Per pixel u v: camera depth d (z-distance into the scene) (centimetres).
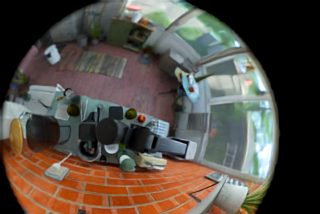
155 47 131.9
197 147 135.0
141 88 153.7
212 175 62.8
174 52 120.6
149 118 69.8
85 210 14.5
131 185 39.2
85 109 47.5
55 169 22.3
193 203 26.4
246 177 34.5
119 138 17.9
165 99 179.2
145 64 150.9
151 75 159.6
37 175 13.2
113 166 56.8
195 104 154.3
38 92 27.8
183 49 112.1
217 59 80.9
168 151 26.8
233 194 10.9
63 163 33.7
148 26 61.2
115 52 120.3
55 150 41.8
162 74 171.0
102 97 127.1
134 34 84.0
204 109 131.4
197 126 135.8
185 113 163.5
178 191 38.6
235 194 10.1
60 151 43.1
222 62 73.5
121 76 134.9
